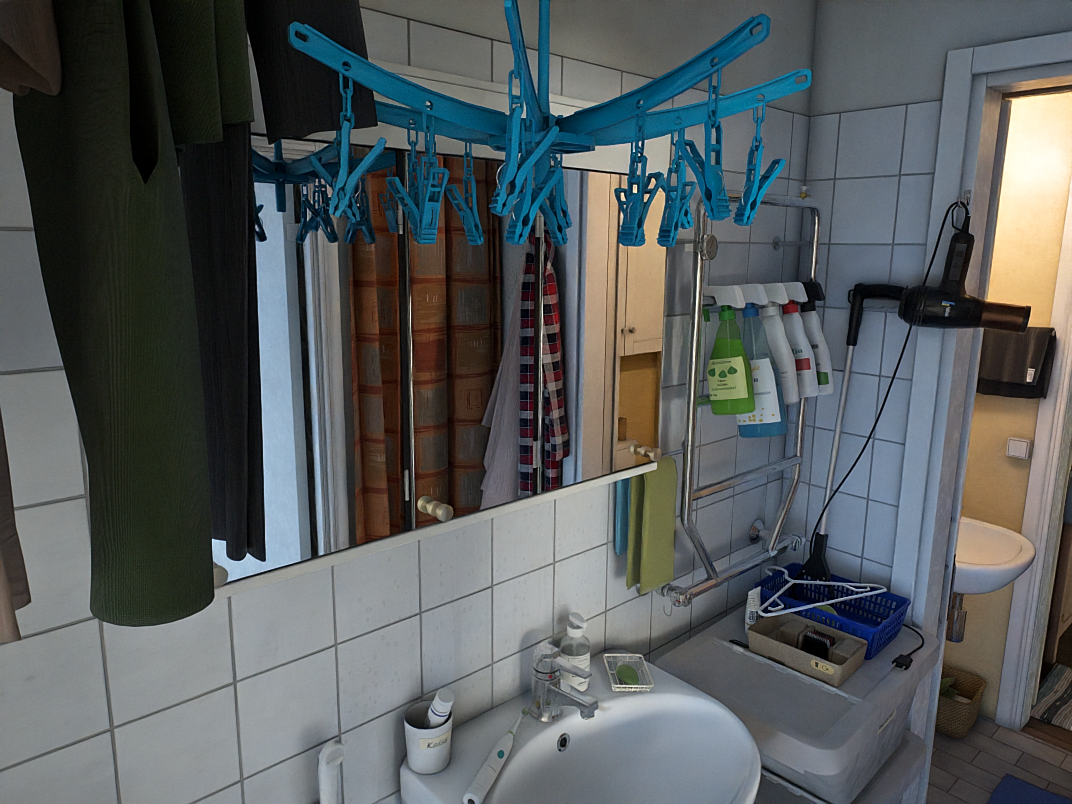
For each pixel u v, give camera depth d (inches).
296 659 43.94
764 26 20.90
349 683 46.59
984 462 105.04
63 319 24.75
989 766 98.48
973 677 108.53
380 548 40.52
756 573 78.99
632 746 56.78
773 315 62.83
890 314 69.45
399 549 47.65
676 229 28.57
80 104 19.59
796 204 65.33
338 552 38.89
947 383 66.49
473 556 51.94
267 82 26.31
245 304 25.55
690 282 63.95
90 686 36.52
